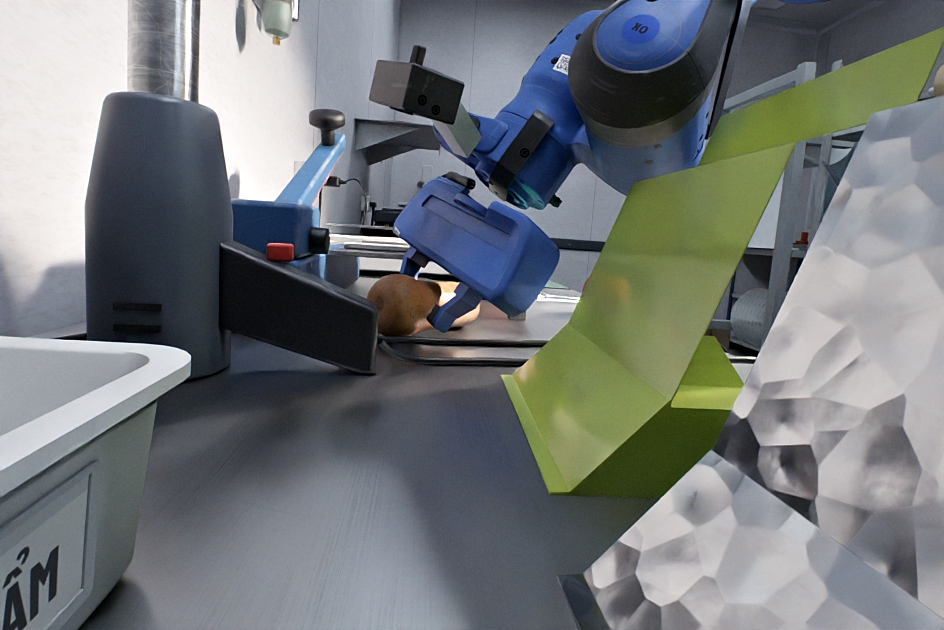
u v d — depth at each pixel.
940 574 0.083
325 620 0.124
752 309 2.061
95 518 0.107
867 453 0.104
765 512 0.119
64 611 0.100
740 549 0.116
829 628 0.092
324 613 0.126
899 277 0.113
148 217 0.269
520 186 0.442
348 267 0.729
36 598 0.091
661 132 0.339
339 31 1.544
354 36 1.837
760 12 4.082
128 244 0.268
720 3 0.316
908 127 0.126
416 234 0.492
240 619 0.122
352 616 0.125
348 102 1.799
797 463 0.119
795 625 0.096
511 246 0.397
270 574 0.138
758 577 0.108
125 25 0.475
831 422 0.115
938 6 3.253
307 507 0.173
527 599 0.136
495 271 0.398
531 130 0.421
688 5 0.316
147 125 0.269
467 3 4.048
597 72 0.327
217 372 0.311
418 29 4.037
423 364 0.369
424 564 0.147
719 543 0.121
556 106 0.429
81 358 0.136
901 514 0.093
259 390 0.287
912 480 0.094
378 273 1.057
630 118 0.328
